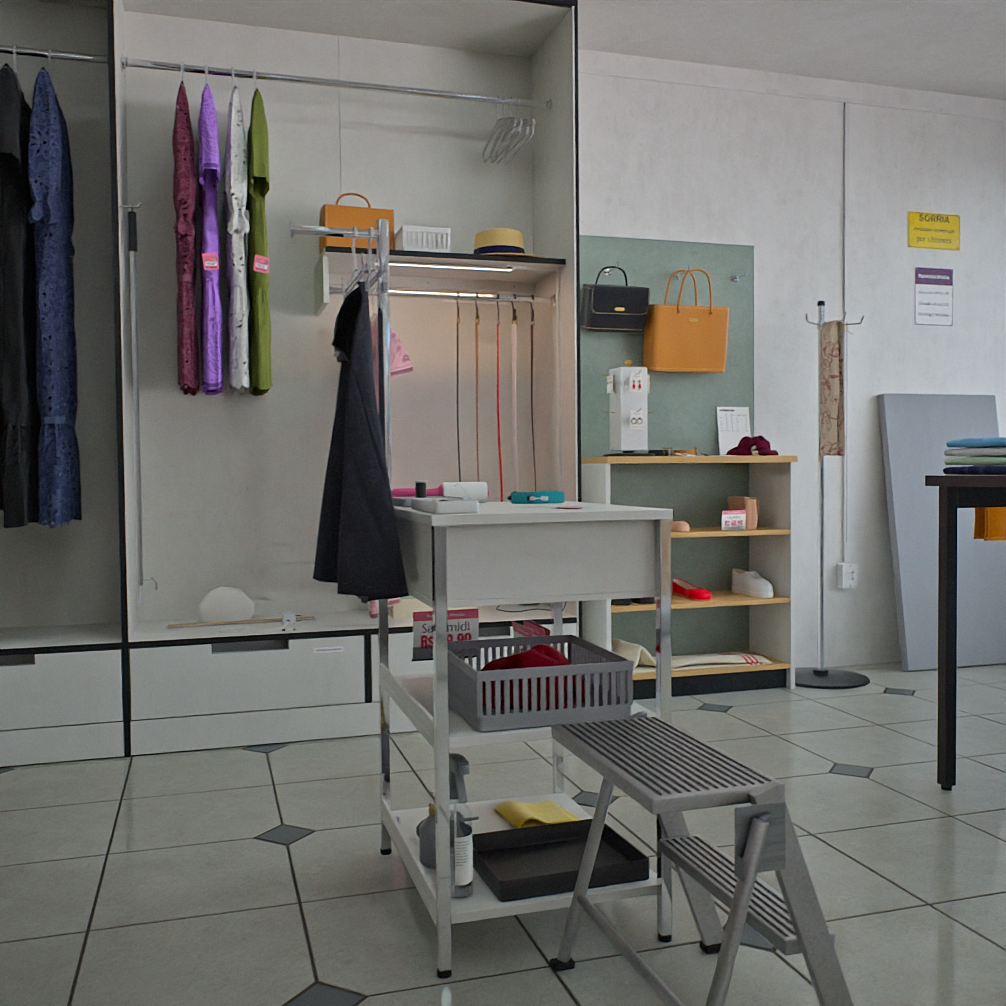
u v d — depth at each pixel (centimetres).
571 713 180.5
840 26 374.8
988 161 450.7
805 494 428.4
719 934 180.0
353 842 234.7
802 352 425.8
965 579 434.9
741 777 139.2
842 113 428.0
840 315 430.7
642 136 401.4
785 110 419.9
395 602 330.9
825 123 425.7
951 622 265.8
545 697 178.9
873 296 435.3
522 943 183.8
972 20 370.9
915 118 438.8
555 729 167.1
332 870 218.3
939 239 444.1
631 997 164.6
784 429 424.4
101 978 172.5
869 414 436.5
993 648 435.1
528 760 299.4
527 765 294.3
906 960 176.1
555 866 193.3
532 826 204.8
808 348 426.6
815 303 427.0
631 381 374.2
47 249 301.0
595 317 384.6
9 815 255.6
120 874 217.2
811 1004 162.0
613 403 382.3
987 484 247.4
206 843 235.3
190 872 218.0
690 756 150.0
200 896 205.6
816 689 391.1
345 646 325.4
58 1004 164.3
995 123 451.2
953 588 265.6
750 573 402.4
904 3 356.7
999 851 225.3
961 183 446.9
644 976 147.2
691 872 164.0
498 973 173.0
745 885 130.7
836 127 427.3
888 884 208.1
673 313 389.6
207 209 315.6
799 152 422.5
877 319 436.2
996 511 278.9
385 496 181.3
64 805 263.3
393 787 275.1
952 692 266.6
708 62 406.9
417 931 189.0
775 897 151.3
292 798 266.7
